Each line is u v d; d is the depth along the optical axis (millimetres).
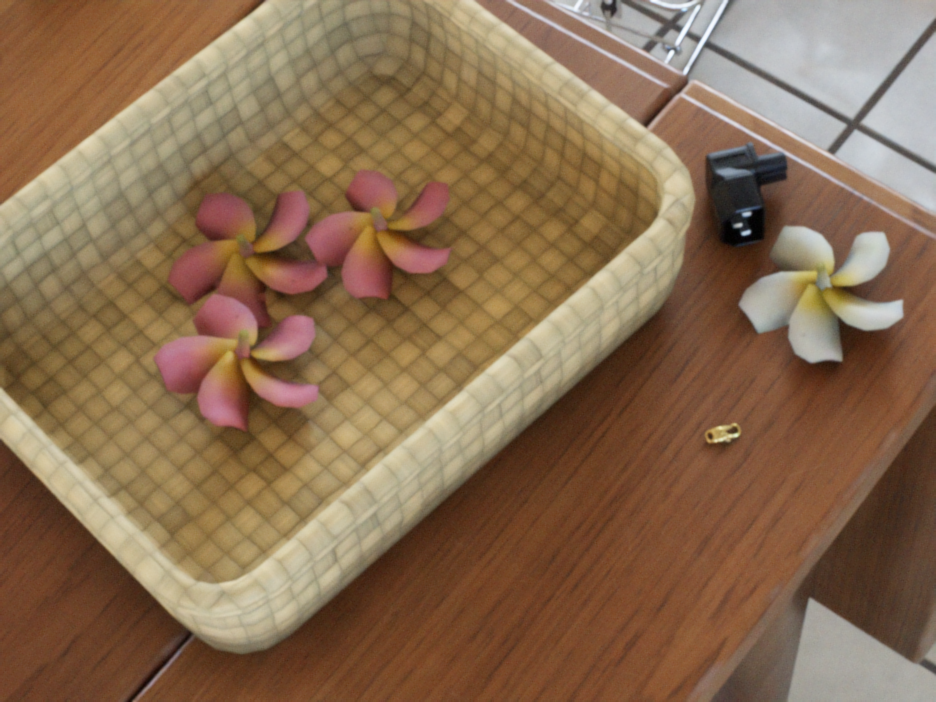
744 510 856
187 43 1011
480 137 955
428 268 896
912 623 1241
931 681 1597
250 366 879
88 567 869
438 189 915
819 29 1937
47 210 896
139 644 849
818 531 848
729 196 902
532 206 934
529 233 927
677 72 1013
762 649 1149
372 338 906
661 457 872
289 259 929
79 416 899
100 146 895
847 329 895
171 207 947
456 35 937
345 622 846
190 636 851
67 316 926
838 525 862
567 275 914
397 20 967
